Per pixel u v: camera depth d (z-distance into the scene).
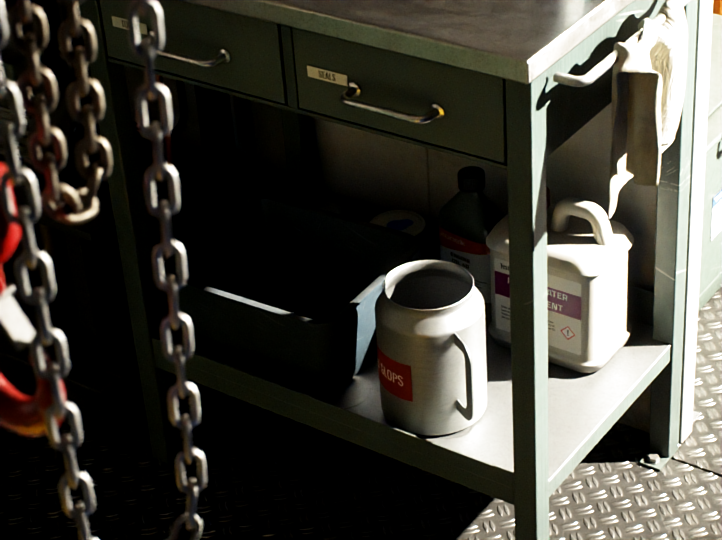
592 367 2.470
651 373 2.500
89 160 2.651
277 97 2.189
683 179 2.395
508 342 2.529
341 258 2.654
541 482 2.263
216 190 2.924
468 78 1.994
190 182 3.352
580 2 2.039
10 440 2.795
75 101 0.965
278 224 2.698
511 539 2.519
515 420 2.215
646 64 2.050
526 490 2.266
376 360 2.547
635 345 2.539
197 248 2.593
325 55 2.107
